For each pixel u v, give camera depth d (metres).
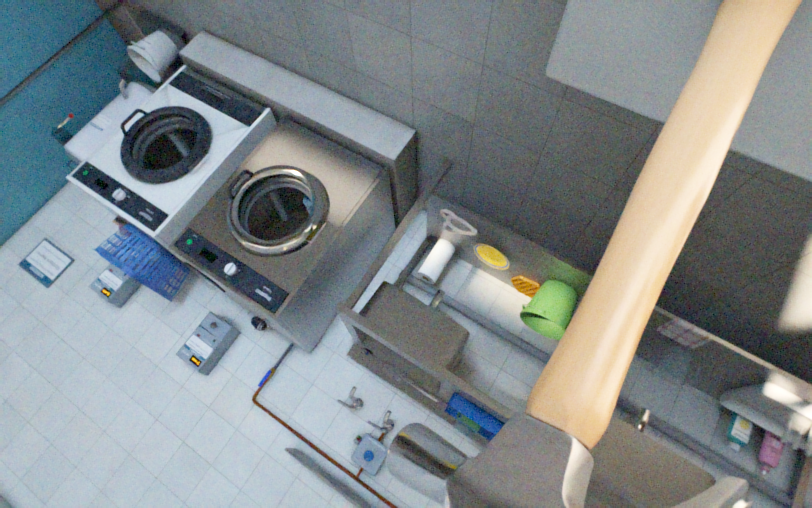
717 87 0.222
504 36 1.390
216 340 2.331
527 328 2.367
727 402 1.995
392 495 2.096
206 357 2.297
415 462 0.188
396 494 2.096
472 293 2.465
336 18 1.761
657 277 0.185
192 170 2.090
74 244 2.771
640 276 0.185
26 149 2.653
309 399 2.298
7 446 2.308
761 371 1.722
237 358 2.410
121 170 2.155
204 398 2.336
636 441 1.655
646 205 0.203
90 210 2.866
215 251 1.933
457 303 2.394
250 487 2.151
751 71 0.222
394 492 2.100
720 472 2.042
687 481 1.592
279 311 1.809
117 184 2.115
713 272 1.708
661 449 1.640
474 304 2.439
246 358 2.406
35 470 2.251
